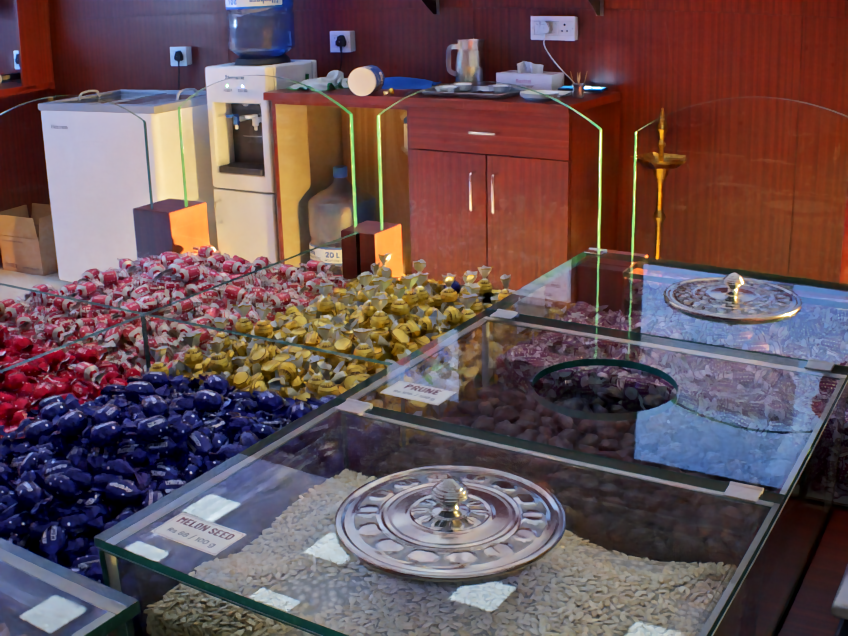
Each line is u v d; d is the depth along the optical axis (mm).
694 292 1220
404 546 696
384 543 699
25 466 924
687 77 3462
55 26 5036
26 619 749
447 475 793
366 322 1318
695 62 3432
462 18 3849
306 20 4223
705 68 3420
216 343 1225
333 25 4160
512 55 3786
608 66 3602
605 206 3626
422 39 3965
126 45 4805
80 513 856
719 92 3418
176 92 4541
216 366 1230
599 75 3630
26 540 843
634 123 3612
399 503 753
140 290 1493
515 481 785
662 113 3363
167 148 4113
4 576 780
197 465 947
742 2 3286
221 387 1141
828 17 3154
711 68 3408
